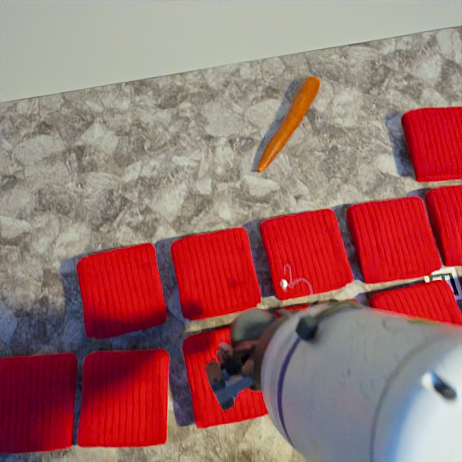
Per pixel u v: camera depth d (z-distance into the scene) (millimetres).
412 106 787
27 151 769
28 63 745
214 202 730
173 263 668
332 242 668
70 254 704
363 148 760
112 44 743
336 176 743
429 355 211
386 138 766
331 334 286
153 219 722
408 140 747
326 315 310
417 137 725
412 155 741
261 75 815
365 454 209
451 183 735
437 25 835
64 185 746
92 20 699
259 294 645
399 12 793
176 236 711
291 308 637
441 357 205
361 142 764
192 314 637
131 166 756
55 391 603
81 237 714
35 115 794
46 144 774
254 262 694
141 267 659
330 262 660
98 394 598
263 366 351
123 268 657
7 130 785
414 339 231
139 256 664
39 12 673
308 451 273
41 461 604
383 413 206
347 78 810
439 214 680
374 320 277
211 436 611
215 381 421
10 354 653
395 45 833
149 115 790
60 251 706
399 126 773
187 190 739
